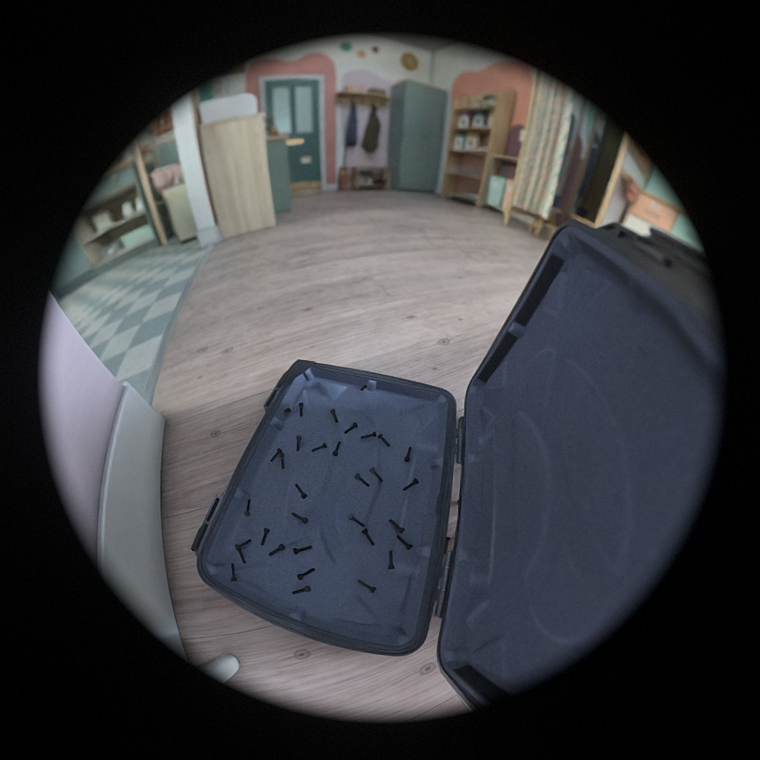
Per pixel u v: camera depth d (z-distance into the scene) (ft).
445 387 1.494
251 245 3.520
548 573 0.366
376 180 10.706
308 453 1.119
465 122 6.868
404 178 10.513
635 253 0.283
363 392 1.412
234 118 2.307
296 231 4.014
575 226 0.497
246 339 1.734
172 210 3.656
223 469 1.037
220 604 0.596
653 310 0.275
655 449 0.241
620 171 2.491
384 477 1.075
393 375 1.542
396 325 1.908
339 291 2.263
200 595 0.597
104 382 0.707
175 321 1.919
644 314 0.311
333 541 0.858
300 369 1.395
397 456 1.152
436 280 2.550
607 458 0.342
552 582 0.330
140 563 0.501
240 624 0.557
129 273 3.409
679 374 0.218
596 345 0.463
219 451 1.101
